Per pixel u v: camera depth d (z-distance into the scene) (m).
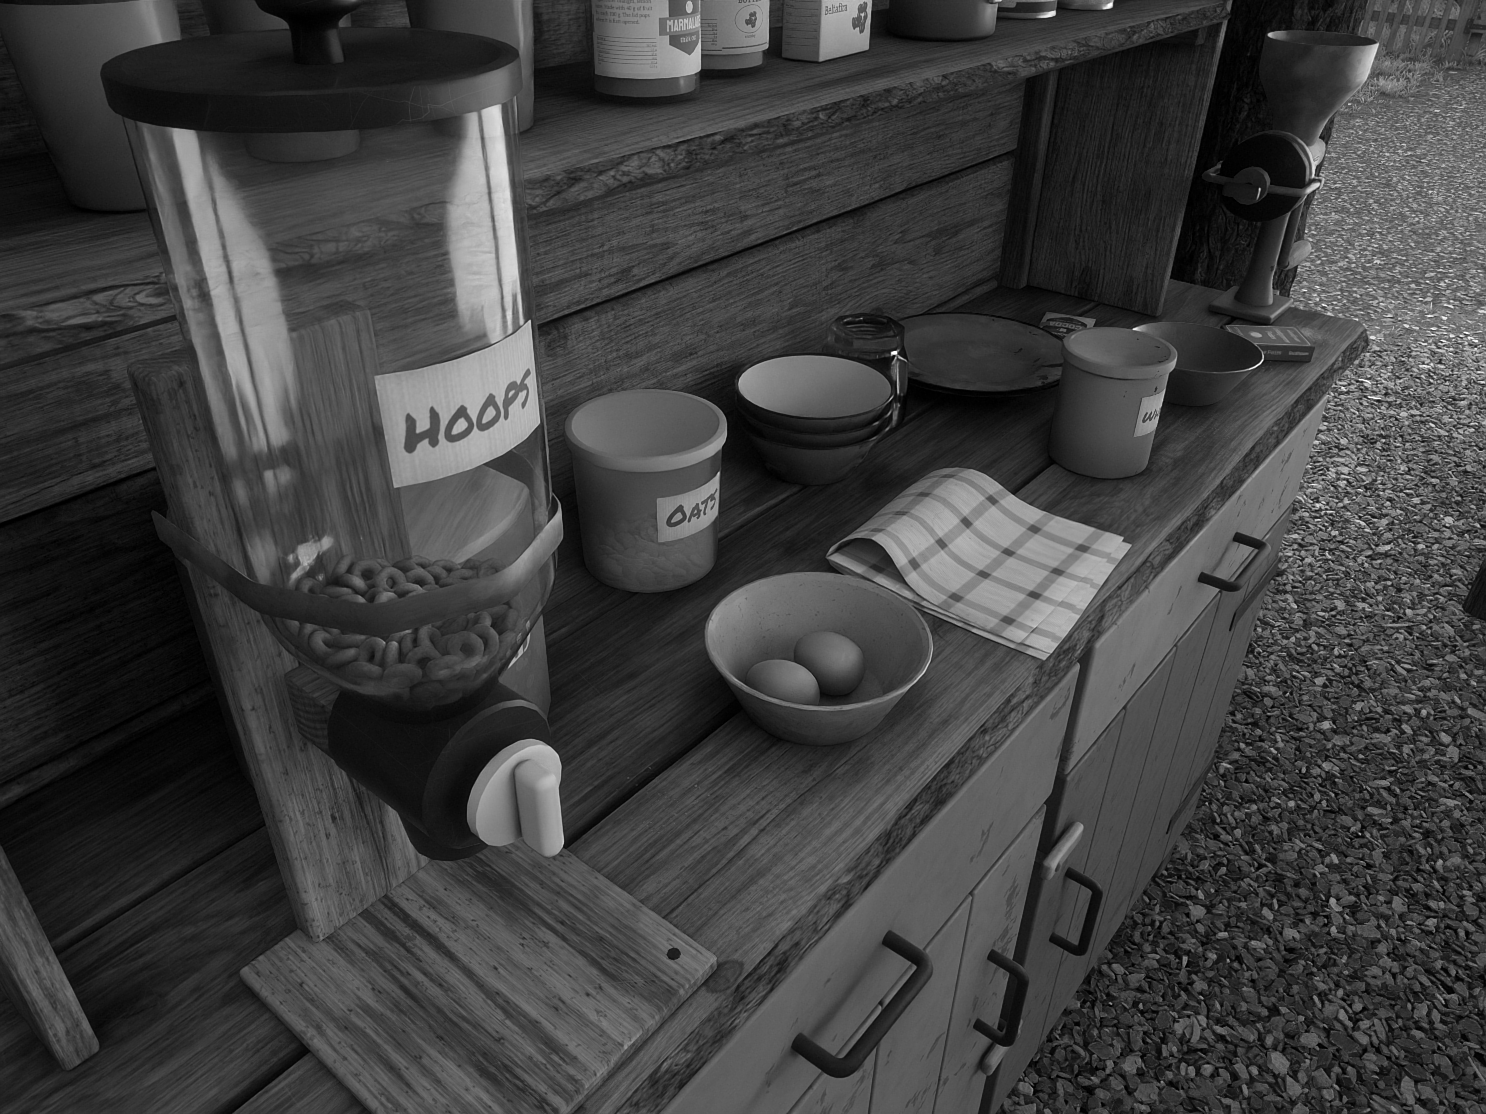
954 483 0.994
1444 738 2.079
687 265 1.025
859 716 0.720
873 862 0.692
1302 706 2.159
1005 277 1.525
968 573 0.921
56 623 0.688
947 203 1.352
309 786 0.558
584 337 0.954
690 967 0.595
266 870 0.660
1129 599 0.944
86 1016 0.578
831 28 0.840
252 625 0.499
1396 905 1.753
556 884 0.640
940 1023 0.949
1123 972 1.644
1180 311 1.457
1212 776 1.990
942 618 0.878
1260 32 1.788
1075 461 1.076
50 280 0.427
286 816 0.554
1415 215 4.978
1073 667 0.885
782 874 0.662
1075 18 1.071
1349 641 2.329
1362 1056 1.537
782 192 1.096
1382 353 3.634
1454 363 3.576
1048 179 1.450
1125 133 1.365
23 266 0.438
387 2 0.711
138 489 0.698
